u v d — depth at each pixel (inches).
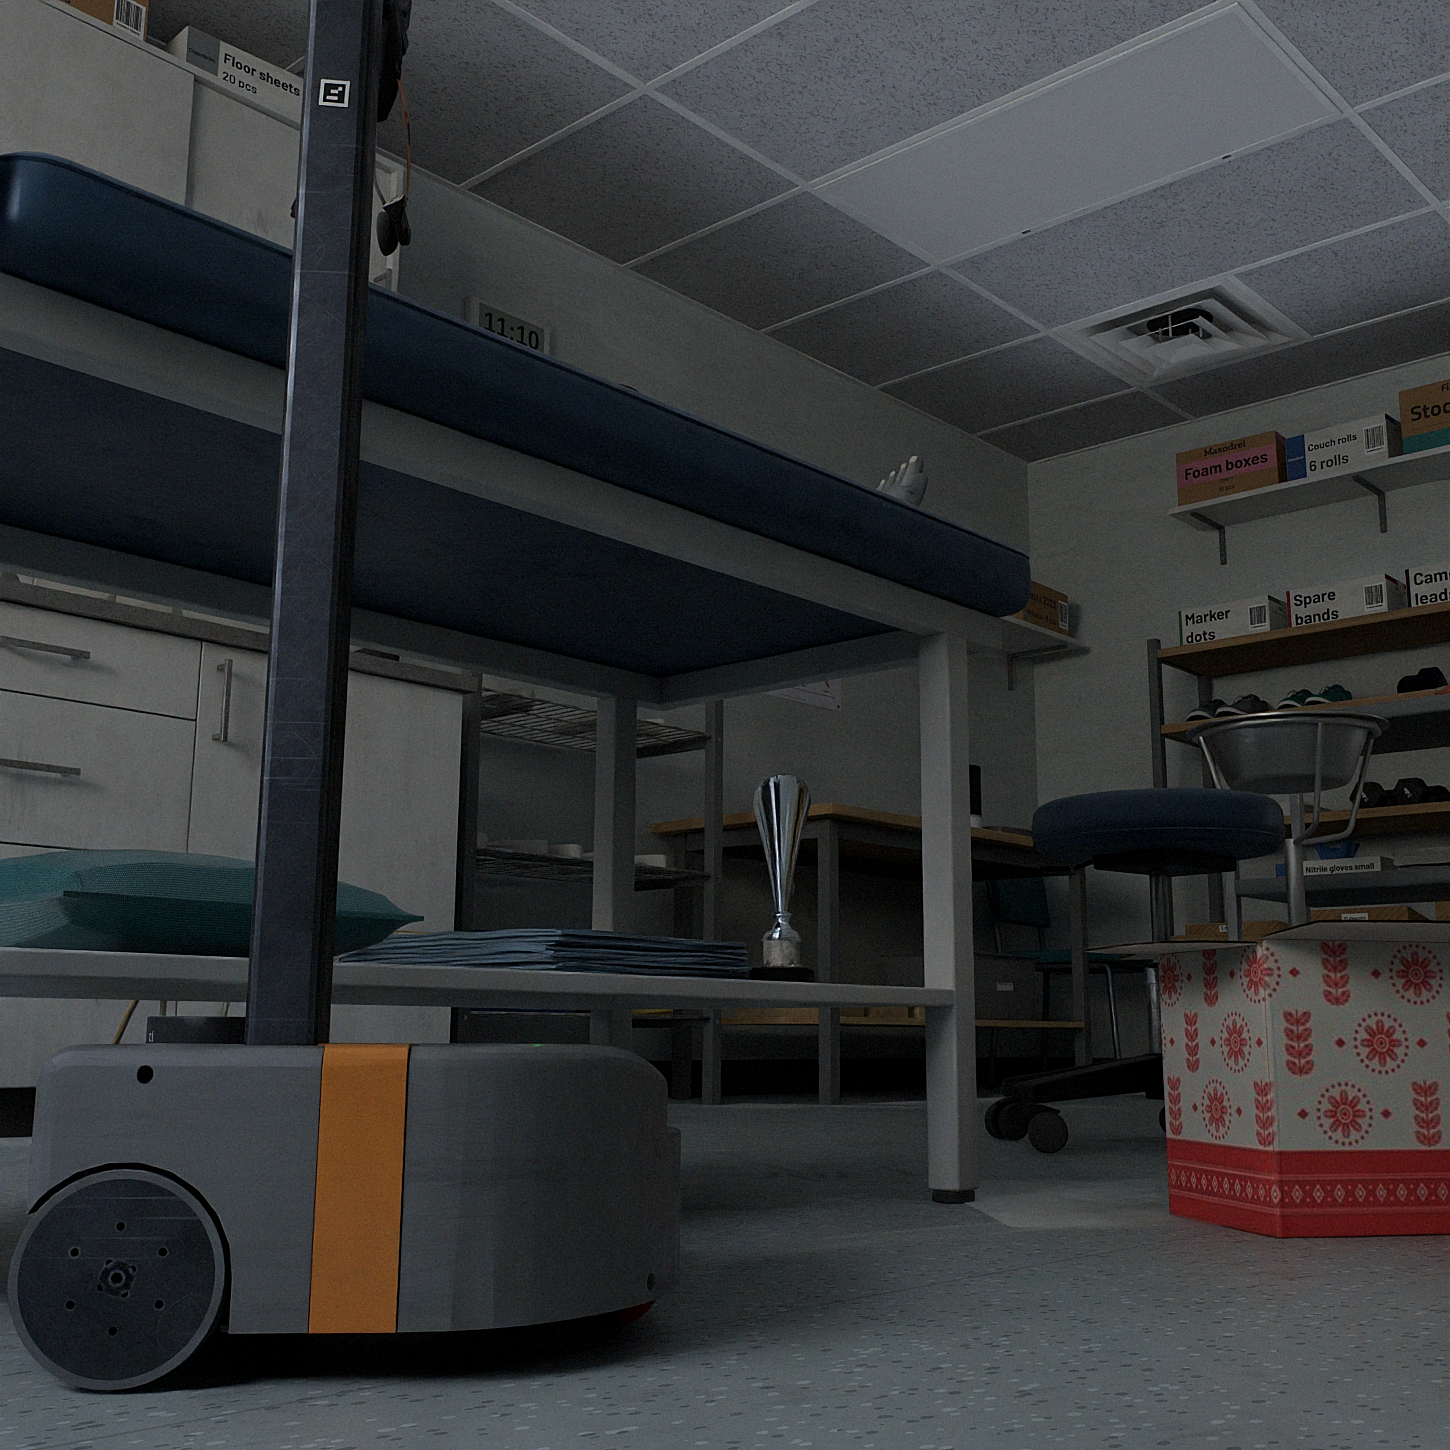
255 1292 30.62
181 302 42.92
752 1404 29.63
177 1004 111.21
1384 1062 56.70
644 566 66.24
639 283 192.09
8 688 105.19
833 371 218.17
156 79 132.63
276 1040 32.14
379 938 51.23
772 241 183.07
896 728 219.38
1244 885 135.24
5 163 40.18
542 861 157.43
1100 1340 36.12
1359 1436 27.49
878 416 225.48
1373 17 142.40
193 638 115.77
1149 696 215.63
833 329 205.75
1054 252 185.26
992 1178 77.81
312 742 33.32
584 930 58.16
